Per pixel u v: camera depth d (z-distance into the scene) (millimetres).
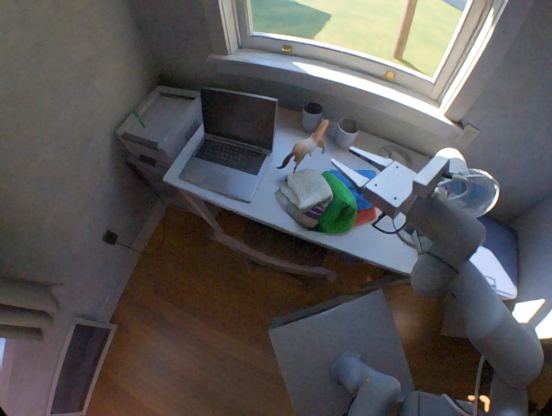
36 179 608
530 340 154
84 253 956
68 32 497
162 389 1027
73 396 791
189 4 650
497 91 455
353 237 702
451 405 226
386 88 704
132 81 927
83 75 660
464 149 716
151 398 988
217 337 1203
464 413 190
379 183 377
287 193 755
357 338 645
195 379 1074
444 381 936
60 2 391
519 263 683
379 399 326
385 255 668
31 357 573
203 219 1555
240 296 1317
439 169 276
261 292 1326
